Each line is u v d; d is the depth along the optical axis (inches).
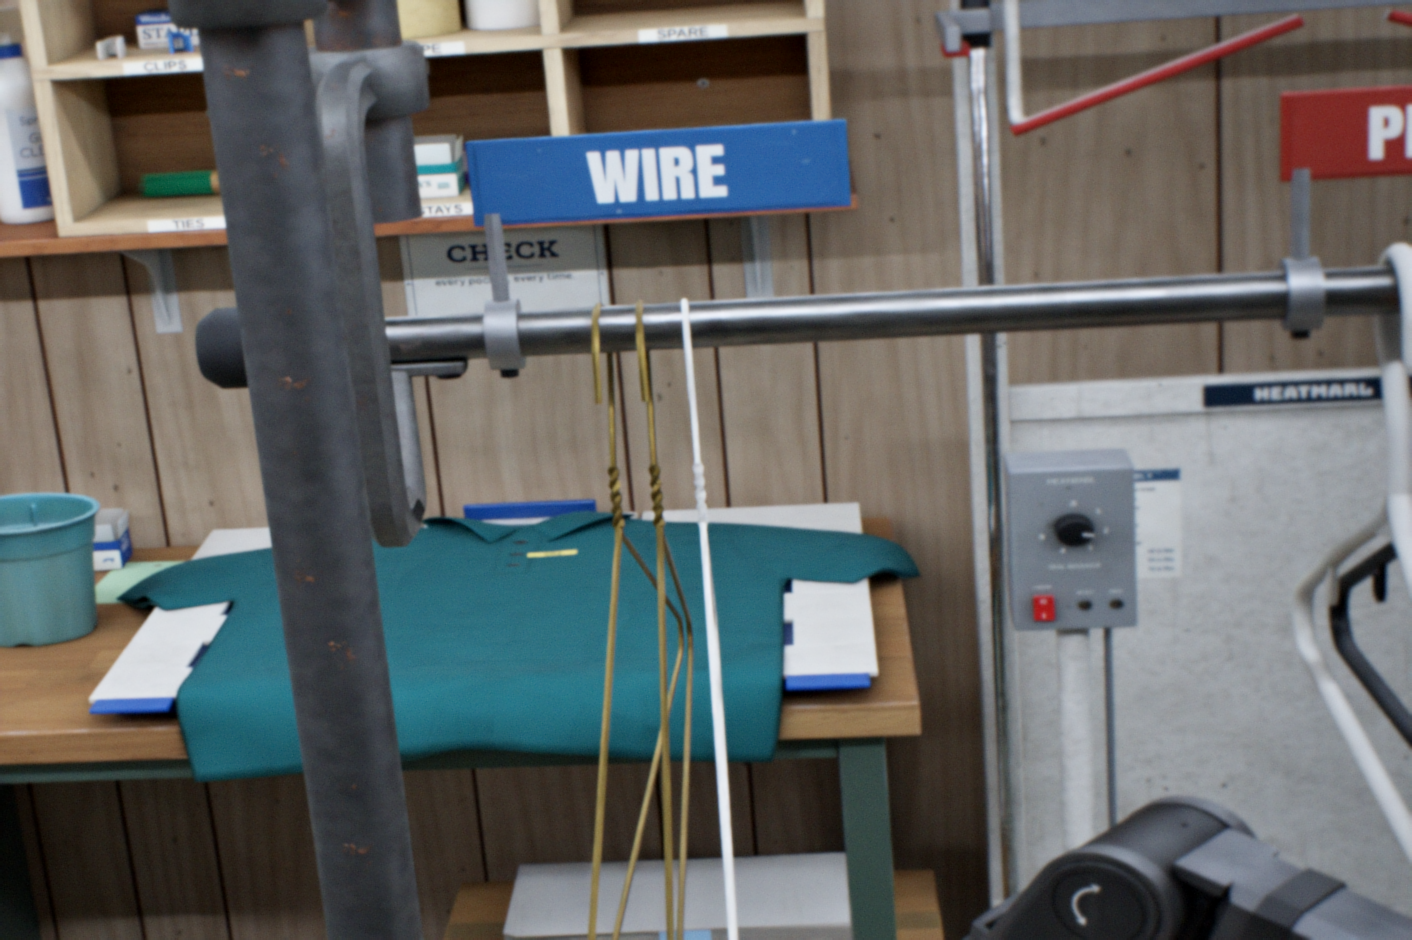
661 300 124.19
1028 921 48.95
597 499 128.09
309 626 31.41
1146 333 122.57
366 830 32.33
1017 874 119.18
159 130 122.85
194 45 117.83
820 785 132.47
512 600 113.39
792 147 36.49
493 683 102.25
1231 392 111.64
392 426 35.64
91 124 119.50
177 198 120.69
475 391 126.69
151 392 128.27
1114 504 97.27
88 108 119.17
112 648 115.10
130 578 125.28
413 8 113.15
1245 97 118.26
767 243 122.57
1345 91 35.53
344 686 31.65
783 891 120.38
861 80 119.60
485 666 104.93
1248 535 114.18
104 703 104.71
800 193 36.71
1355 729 42.13
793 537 119.60
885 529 124.19
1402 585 114.34
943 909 134.32
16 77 118.27
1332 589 43.34
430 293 125.00
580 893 121.81
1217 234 120.63
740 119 120.10
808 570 114.49
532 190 37.05
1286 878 47.65
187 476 129.68
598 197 37.00
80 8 118.92
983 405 111.43
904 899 122.84
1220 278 36.50
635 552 40.57
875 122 120.23
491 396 126.70
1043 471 97.08
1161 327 122.40
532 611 111.68
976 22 104.69
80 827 137.33
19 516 119.33
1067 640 100.29
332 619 31.34
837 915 117.46
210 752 104.32
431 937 137.72
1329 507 113.39
